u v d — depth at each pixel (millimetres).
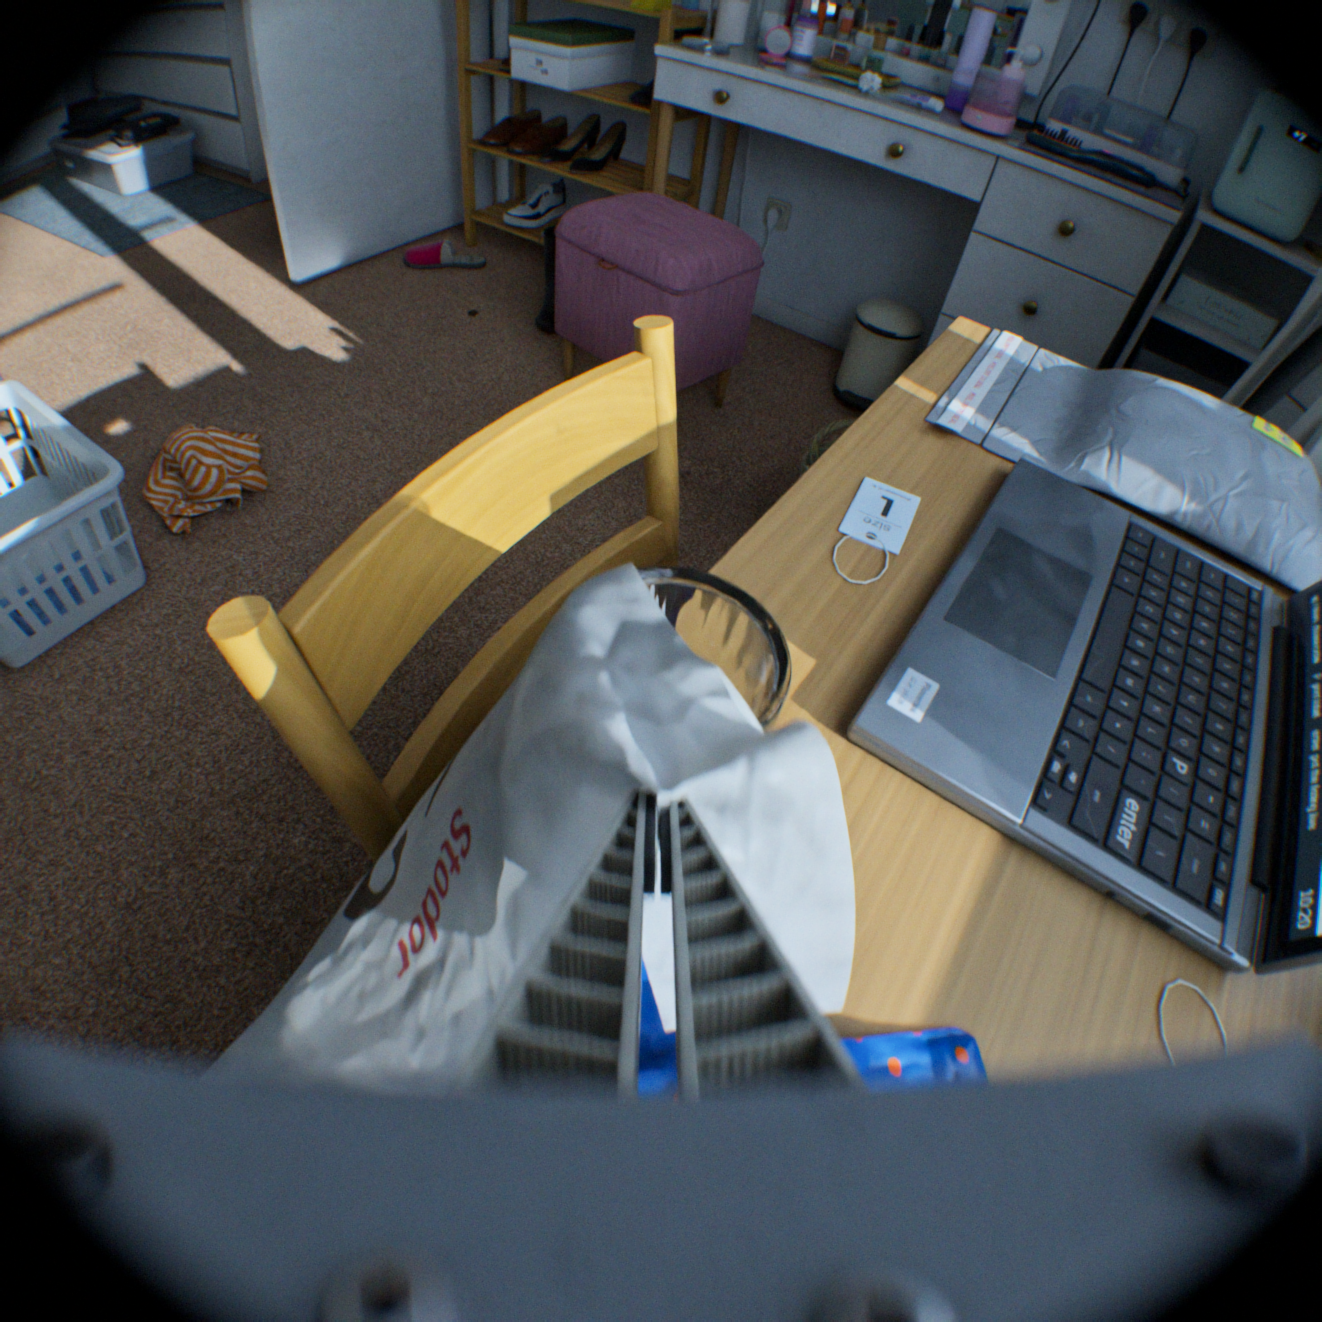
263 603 312
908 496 505
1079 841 326
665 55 1524
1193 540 525
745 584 430
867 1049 263
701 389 1961
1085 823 332
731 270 1553
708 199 2150
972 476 535
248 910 958
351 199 2085
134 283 2041
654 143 1824
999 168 1331
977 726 362
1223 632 435
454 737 483
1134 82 1394
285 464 1561
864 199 1905
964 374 637
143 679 1167
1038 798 338
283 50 1646
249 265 2168
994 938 308
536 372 1916
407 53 1953
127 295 1989
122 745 1085
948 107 1436
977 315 1537
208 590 1308
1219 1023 289
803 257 2106
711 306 1579
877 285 2037
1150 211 1220
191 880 971
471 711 496
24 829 972
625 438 543
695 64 1517
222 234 2310
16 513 1364
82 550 1133
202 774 1076
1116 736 369
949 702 370
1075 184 1275
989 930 310
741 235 1566
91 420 1591
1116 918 319
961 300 1537
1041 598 431
